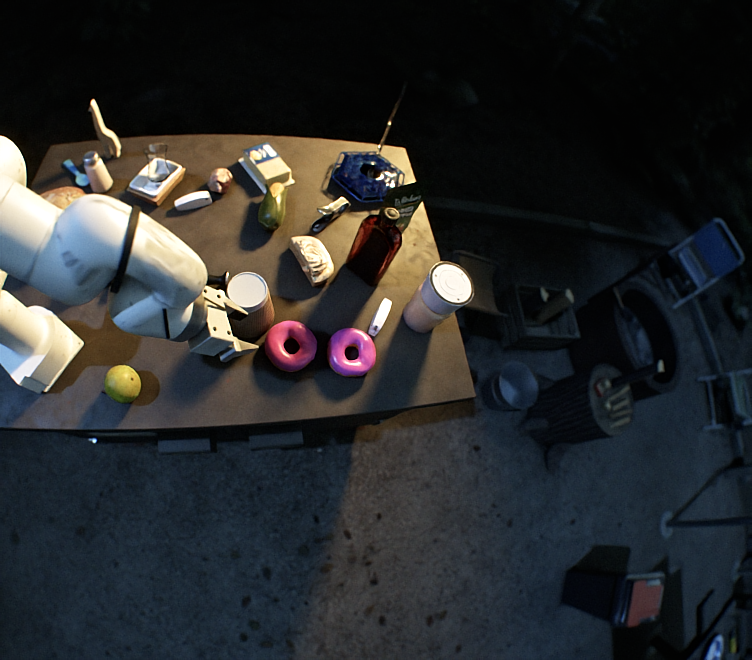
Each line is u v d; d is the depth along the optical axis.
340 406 0.669
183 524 1.213
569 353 2.148
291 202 0.841
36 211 0.219
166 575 1.097
